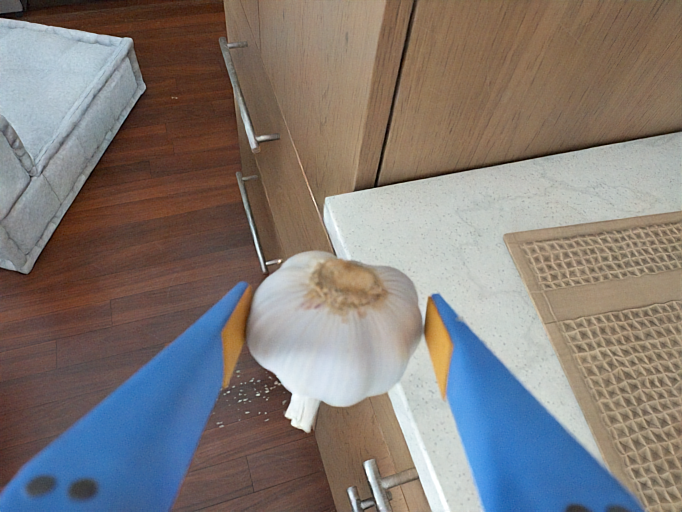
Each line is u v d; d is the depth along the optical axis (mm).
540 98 381
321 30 397
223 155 1643
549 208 408
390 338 151
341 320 147
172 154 1626
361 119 351
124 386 102
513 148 426
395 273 168
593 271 372
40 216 1318
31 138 1327
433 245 376
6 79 1463
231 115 1754
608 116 430
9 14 1980
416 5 281
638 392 321
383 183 409
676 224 408
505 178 423
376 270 166
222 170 1606
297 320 146
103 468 78
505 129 400
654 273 377
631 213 414
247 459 1127
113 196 1508
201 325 133
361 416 565
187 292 1350
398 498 481
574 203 414
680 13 350
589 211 411
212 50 1954
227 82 1853
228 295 156
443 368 138
